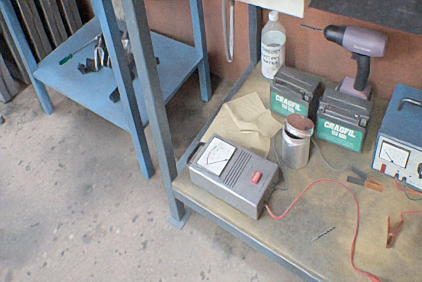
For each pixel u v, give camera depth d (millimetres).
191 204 1155
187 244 1235
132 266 1212
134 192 1399
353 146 1131
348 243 965
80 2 2169
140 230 1292
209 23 1623
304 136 1066
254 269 1151
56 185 1472
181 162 1237
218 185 1059
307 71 1435
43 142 1637
